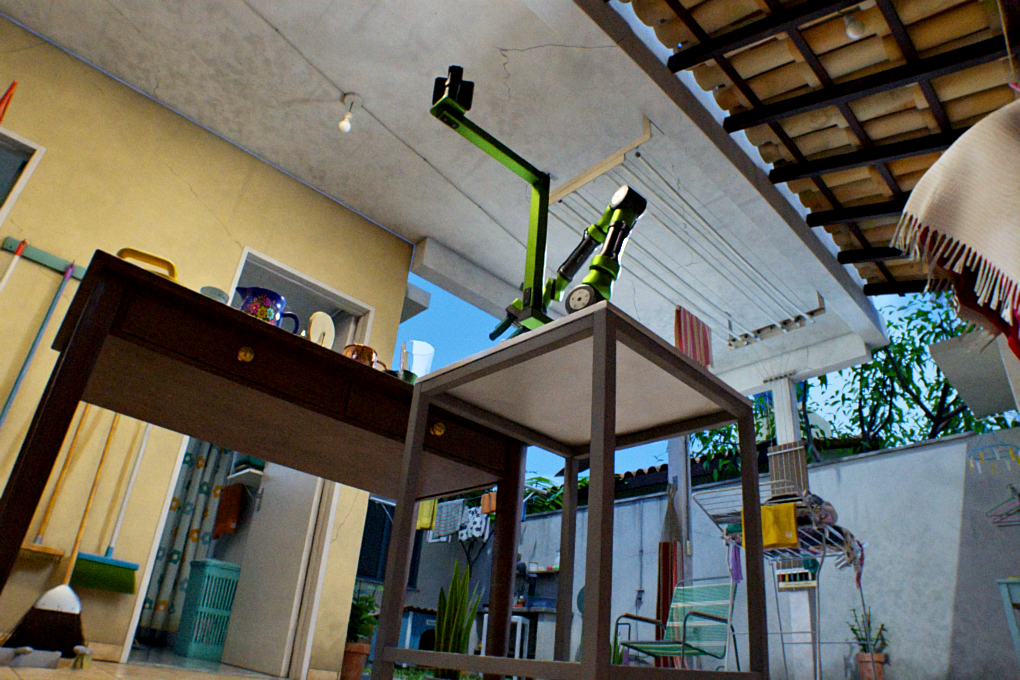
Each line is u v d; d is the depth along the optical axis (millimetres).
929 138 2901
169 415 1454
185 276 3117
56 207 2754
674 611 4387
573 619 7300
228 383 1231
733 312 4694
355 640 3548
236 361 1235
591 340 1183
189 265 3148
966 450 4868
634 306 4748
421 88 3096
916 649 4603
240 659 3348
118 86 3119
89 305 1053
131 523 2620
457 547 9042
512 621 7029
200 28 2828
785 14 2505
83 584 2393
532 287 1324
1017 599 3353
